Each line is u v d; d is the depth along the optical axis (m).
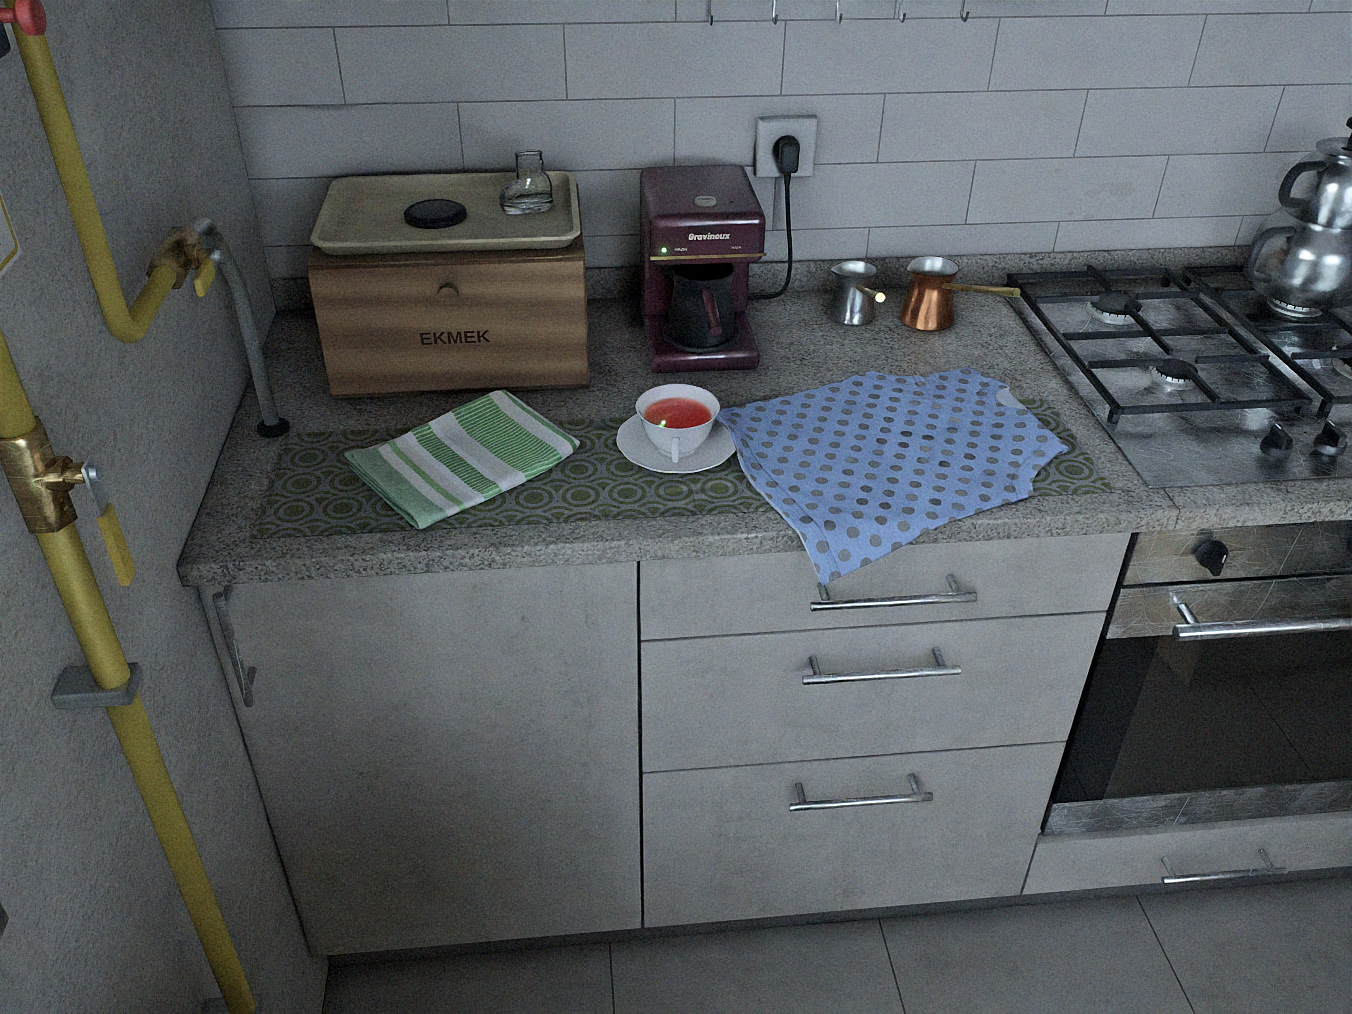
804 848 1.675
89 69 1.067
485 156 1.611
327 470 1.369
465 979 1.810
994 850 1.727
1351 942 1.881
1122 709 1.557
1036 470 1.376
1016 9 1.569
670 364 1.556
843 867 1.712
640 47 1.546
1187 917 1.915
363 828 1.546
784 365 1.591
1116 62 1.627
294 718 1.412
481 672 1.400
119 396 1.097
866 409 1.487
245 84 1.521
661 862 1.658
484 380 1.498
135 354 1.144
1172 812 1.708
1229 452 1.417
